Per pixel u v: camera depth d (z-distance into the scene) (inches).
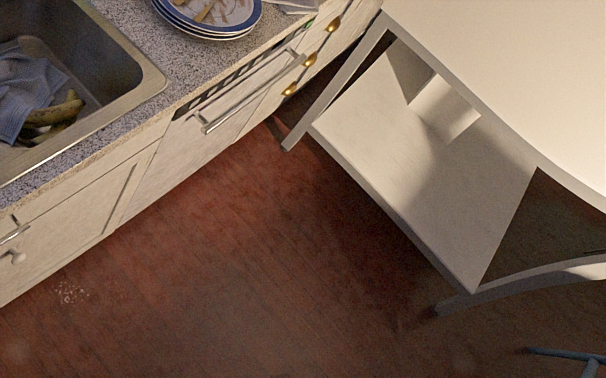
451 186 63.32
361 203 71.61
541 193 73.14
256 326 60.37
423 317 59.95
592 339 58.10
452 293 61.97
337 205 71.37
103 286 63.52
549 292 61.94
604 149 35.97
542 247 66.58
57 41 47.65
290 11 43.40
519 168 65.67
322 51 68.43
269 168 75.06
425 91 68.37
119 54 40.32
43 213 40.07
